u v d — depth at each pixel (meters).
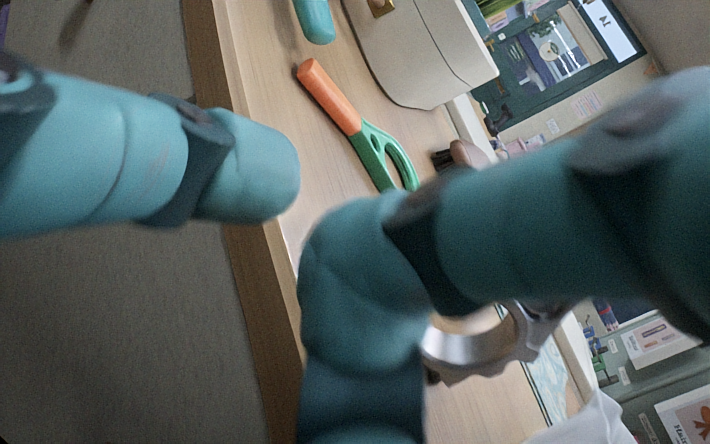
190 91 0.229
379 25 0.399
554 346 0.429
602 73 3.877
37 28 0.310
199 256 0.189
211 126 0.062
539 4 2.353
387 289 0.050
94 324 0.193
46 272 0.215
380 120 0.346
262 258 0.149
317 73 0.242
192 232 0.195
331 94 0.248
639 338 0.817
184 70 0.236
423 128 0.469
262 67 0.213
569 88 3.933
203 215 0.061
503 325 0.190
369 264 0.052
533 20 4.296
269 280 0.145
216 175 0.060
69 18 0.298
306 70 0.239
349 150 0.259
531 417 0.282
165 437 0.161
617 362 0.848
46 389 0.187
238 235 0.156
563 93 3.930
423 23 0.387
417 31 0.386
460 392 0.207
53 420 0.180
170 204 0.053
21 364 0.198
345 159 0.247
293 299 0.142
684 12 2.805
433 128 0.516
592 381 0.500
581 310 1.344
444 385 0.197
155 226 0.052
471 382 0.226
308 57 0.276
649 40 3.737
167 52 0.246
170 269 0.191
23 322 0.207
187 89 0.230
